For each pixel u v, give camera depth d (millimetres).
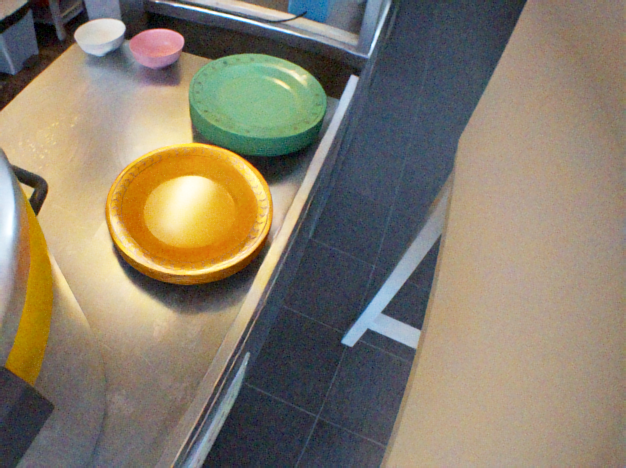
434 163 1792
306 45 901
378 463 1254
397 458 441
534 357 252
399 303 1496
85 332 504
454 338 426
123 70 919
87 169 787
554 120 311
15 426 275
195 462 720
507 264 352
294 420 1340
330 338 1455
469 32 2348
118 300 664
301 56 990
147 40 917
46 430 381
